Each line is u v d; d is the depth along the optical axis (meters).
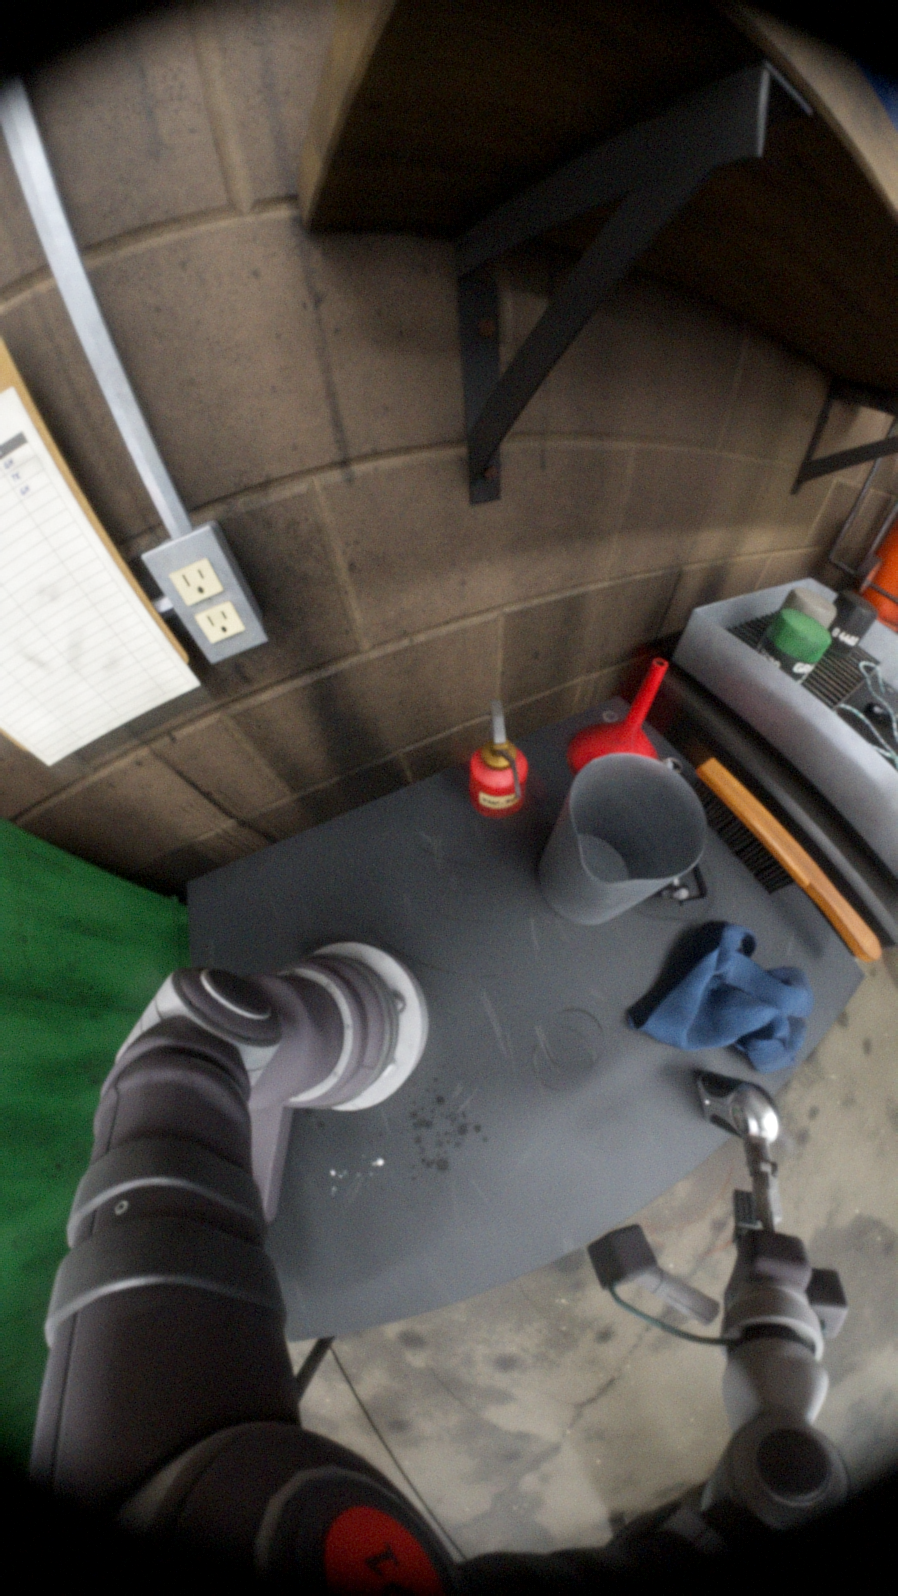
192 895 0.436
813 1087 0.699
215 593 0.232
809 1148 0.587
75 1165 0.133
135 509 0.192
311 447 0.223
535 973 0.358
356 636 0.386
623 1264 0.079
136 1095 0.066
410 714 0.522
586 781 0.324
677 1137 0.238
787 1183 0.544
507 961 0.368
